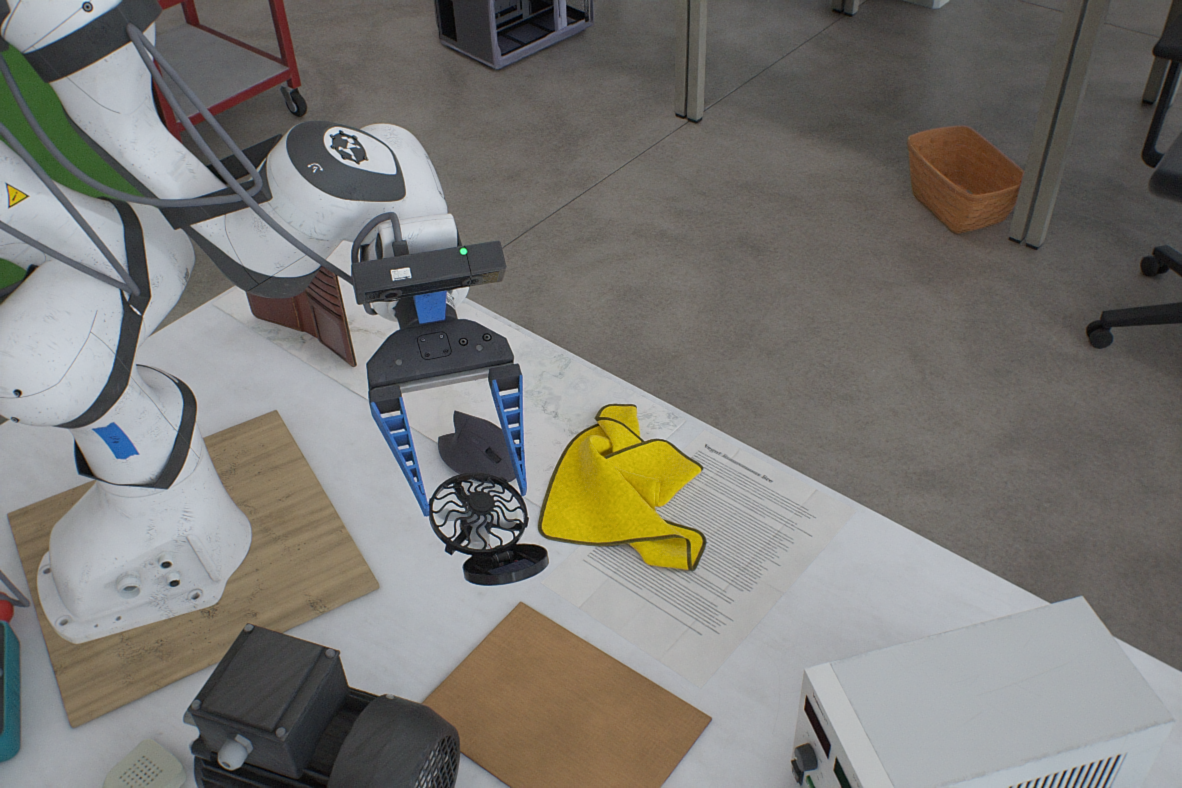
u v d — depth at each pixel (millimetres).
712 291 2844
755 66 3686
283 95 3508
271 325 1591
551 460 1385
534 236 3039
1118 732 922
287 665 964
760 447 2447
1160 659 2036
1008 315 2740
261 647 978
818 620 1207
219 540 1239
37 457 1420
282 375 1517
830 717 941
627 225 3062
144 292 1048
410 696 1155
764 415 2518
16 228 1010
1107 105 3439
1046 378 2576
